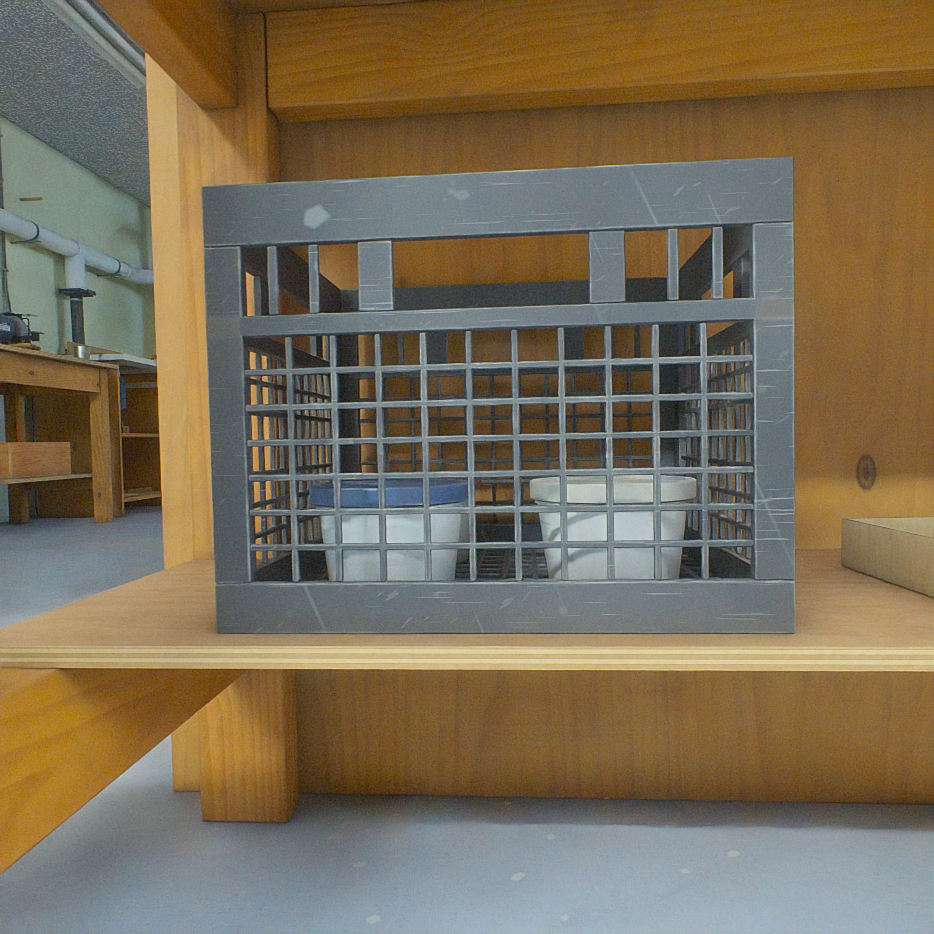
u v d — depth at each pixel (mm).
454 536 492
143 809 760
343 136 755
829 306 723
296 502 429
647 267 736
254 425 711
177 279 775
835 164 718
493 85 680
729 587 408
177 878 637
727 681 746
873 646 380
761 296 400
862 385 724
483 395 708
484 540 711
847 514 730
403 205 414
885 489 726
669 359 407
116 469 4013
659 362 408
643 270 736
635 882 617
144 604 520
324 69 692
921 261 715
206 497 717
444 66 683
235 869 649
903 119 711
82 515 4039
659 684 751
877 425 724
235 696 723
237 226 422
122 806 767
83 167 4629
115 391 3996
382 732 776
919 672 730
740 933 551
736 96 696
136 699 496
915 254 715
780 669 384
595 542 415
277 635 427
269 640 417
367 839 693
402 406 421
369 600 424
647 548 452
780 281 399
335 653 403
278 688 719
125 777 835
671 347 690
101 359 3954
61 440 4032
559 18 673
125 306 5089
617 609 413
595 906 587
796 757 743
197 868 652
